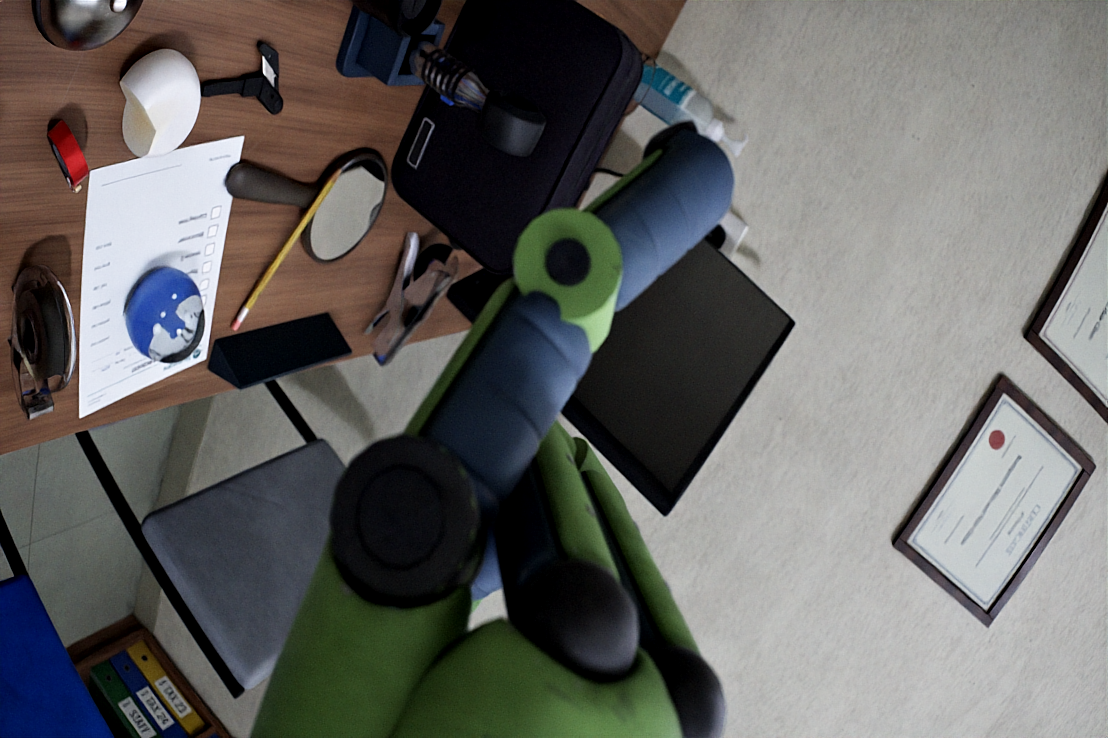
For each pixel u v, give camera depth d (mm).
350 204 732
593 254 113
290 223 683
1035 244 1043
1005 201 1054
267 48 524
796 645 1293
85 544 1735
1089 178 985
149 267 547
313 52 580
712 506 1324
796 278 1213
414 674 92
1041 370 1064
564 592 93
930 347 1138
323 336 796
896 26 1084
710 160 119
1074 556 1068
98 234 480
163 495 1935
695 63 1228
